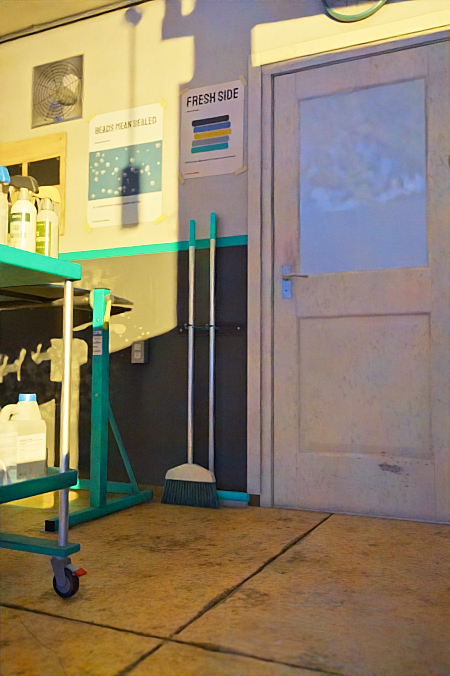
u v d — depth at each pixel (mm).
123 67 3239
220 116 2982
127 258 3157
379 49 2683
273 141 2883
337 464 2664
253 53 2931
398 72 2657
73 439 3228
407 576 1816
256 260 2843
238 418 2850
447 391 2497
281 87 2878
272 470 2782
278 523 2467
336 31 2766
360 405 2642
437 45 2595
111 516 2574
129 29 3238
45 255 1563
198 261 2986
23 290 2841
